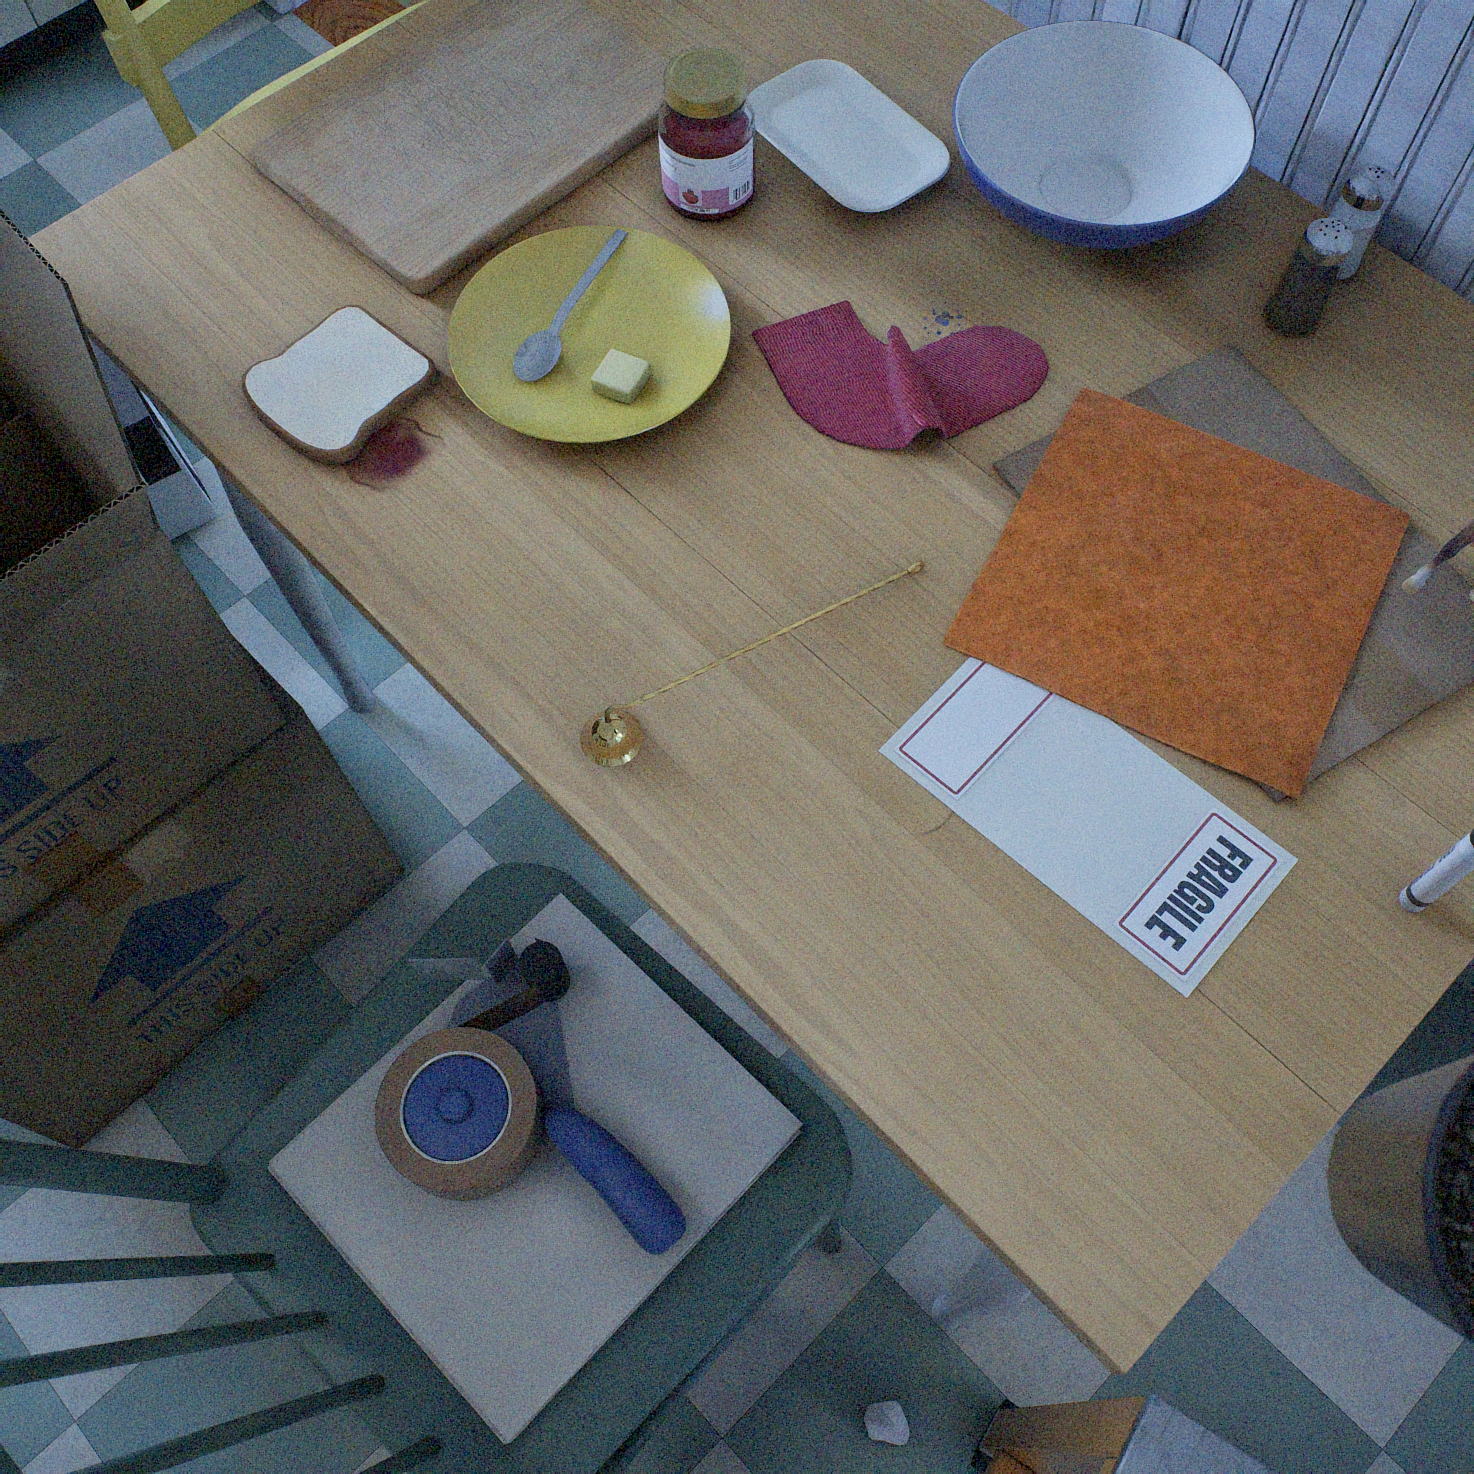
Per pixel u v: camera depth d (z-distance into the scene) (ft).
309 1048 5.080
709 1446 4.481
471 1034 3.339
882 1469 4.444
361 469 3.193
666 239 3.410
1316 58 3.353
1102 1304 2.377
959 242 3.481
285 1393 4.567
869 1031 2.594
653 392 3.245
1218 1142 2.495
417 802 5.514
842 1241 4.756
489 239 3.460
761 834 2.775
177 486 5.851
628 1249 3.290
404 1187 3.360
